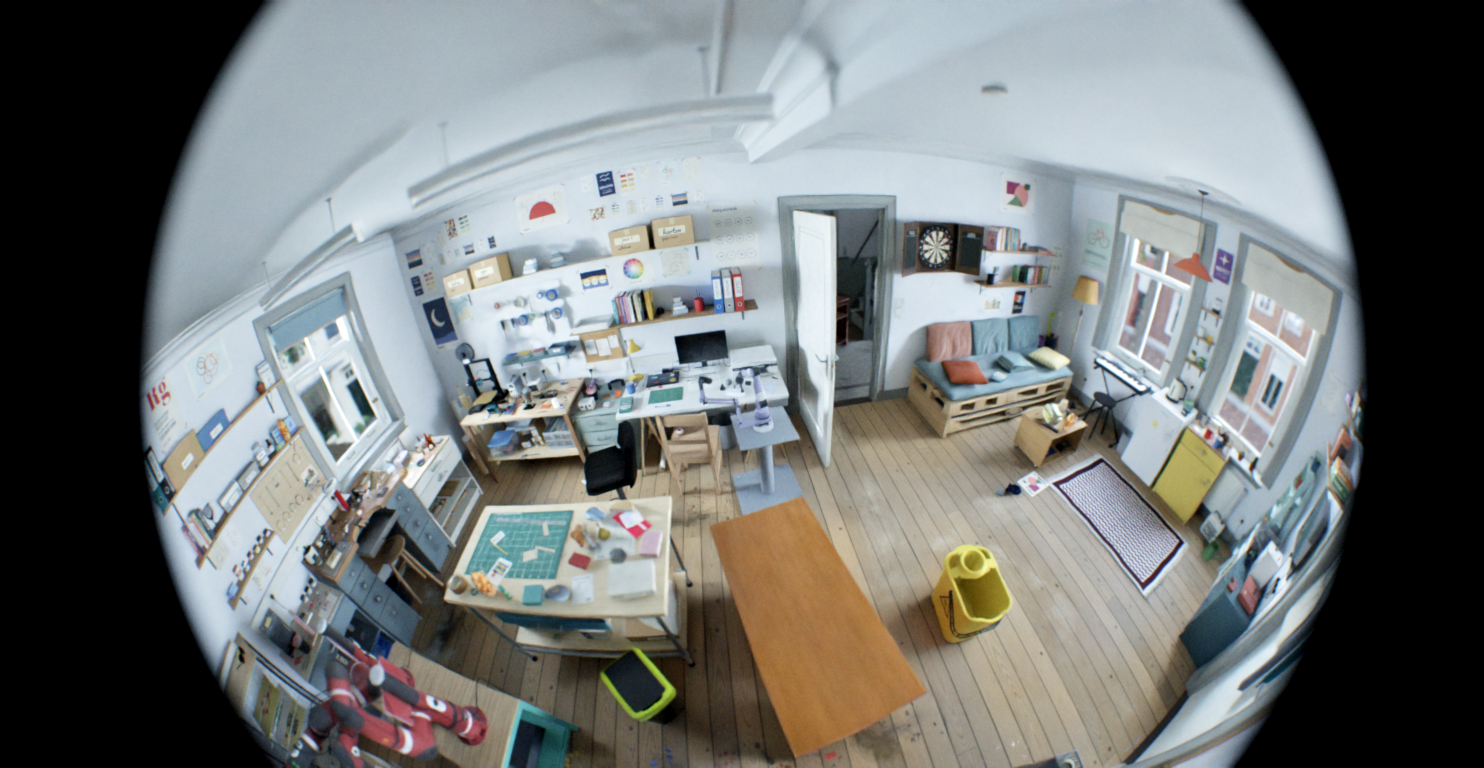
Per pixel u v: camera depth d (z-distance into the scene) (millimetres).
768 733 1327
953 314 3567
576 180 2509
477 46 383
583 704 1424
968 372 3125
